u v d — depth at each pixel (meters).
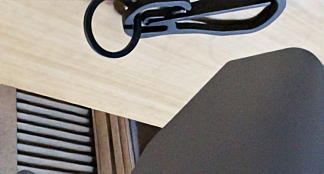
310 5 0.250
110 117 1.458
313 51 0.285
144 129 1.433
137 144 1.383
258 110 0.069
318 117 0.069
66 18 0.230
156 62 0.270
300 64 0.078
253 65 0.084
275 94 0.070
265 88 0.074
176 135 0.077
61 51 0.249
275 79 0.075
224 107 0.076
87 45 0.248
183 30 0.239
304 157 0.060
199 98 0.085
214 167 0.062
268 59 0.083
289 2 0.246
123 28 0.227
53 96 0.282
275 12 0.241
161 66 0.274
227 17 0.248
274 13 0.242
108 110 0.303
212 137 0.069
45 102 1.485
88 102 0.292
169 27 0.234
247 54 0.277
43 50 0.246
